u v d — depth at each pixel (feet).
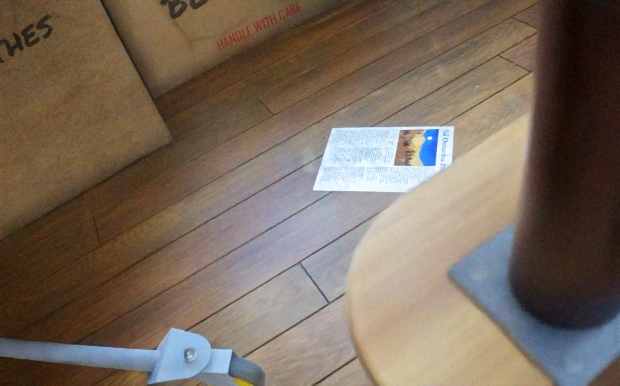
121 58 2.667
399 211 0.663
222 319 2.110
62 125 2.704
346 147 2.681
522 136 0.701
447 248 0.603
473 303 0.543
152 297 2.291
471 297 0.548
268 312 2.079
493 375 0.480
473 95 2.725
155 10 3.222
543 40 0.320
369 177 2.480
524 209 0.436
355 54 3.321
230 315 2.114
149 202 2.780
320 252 2.233
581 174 0.341
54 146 2.747
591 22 0.267
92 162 2.929
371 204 2.356
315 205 2.442
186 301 2.225
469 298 0.548
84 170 2.930
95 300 2.362
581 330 0.476
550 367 0.460
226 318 2.108
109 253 2.571
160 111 3.447
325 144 2.743
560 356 0.464
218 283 2.253
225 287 2.227
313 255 2.231
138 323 2.201
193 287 2.272
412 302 0.564
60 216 2.908
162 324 2.166
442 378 0.493
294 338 1.963
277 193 2.569
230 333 2.051
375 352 0.533
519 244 0.470
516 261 0.490
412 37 3.301
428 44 3.195
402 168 2.466
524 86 2.672
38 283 2.548
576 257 0.400
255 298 2.145
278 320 2.039
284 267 2.225
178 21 3.342
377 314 0.565
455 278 0.563
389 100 2.876
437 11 3.474
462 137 2.515
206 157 2.934
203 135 3.101
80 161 2.884
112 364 1.812
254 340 2.000
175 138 3.160
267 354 1.941
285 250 2.292
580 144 0.326
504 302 0.523
